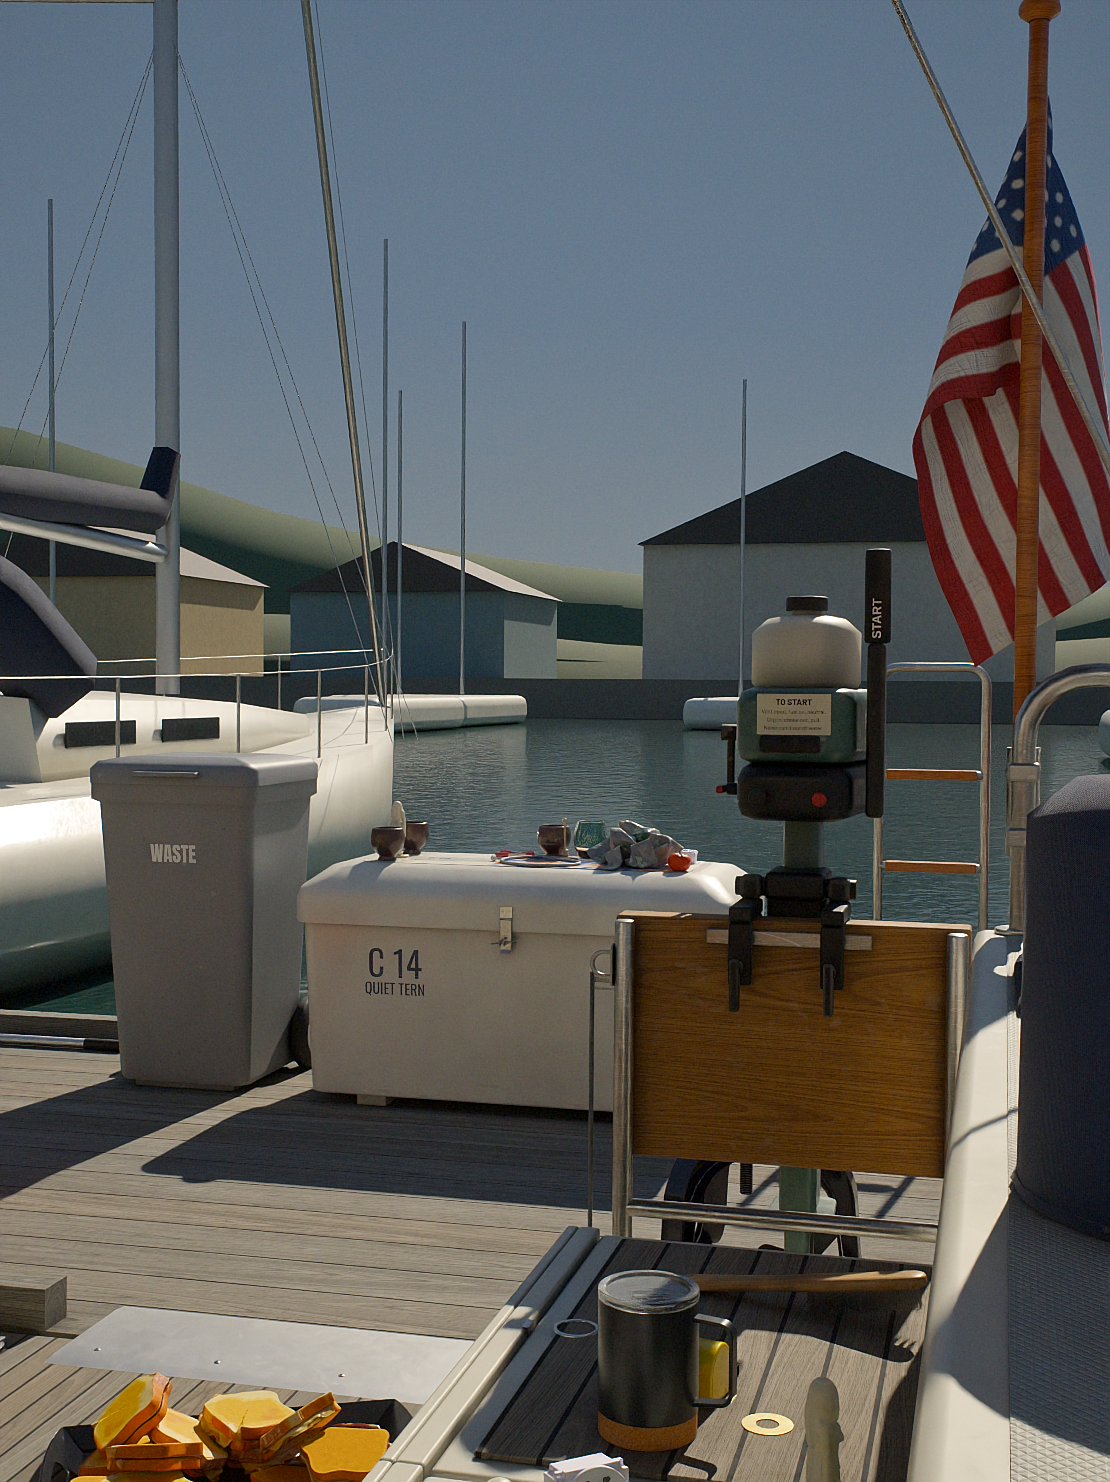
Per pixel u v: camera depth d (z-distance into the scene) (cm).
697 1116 216.3
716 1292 184.2
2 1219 354.9
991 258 193.4
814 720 213.7
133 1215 357.7
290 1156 402.4
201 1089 467.9
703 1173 307.9
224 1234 345.6
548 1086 436.7
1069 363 199.4
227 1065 462.8
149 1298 309.9
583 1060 433.9
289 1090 467.3
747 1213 212.7
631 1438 146.2
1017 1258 81.5
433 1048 443.5
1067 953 86.4
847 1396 157.8
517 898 434.4
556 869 442.7
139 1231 347.4
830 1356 167.1
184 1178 384.3
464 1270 325.3
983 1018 140.9
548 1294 183.2
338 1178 384.8
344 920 445.2
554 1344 169.3
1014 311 194.2
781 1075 213.6
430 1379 273.6
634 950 216.0
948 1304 76.1
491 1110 446.8
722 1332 172.9
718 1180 332.1
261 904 464.6
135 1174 387.3
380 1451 229.5
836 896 216.1
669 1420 146.1
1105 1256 81.9
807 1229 210.9
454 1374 161.9
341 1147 410.4
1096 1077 84.7
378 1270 325.0
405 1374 275.5
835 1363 165.4
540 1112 445.1
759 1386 159.8
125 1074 471.1
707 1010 215.6
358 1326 296.9
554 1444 147.3
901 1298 173.5
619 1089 215.8
